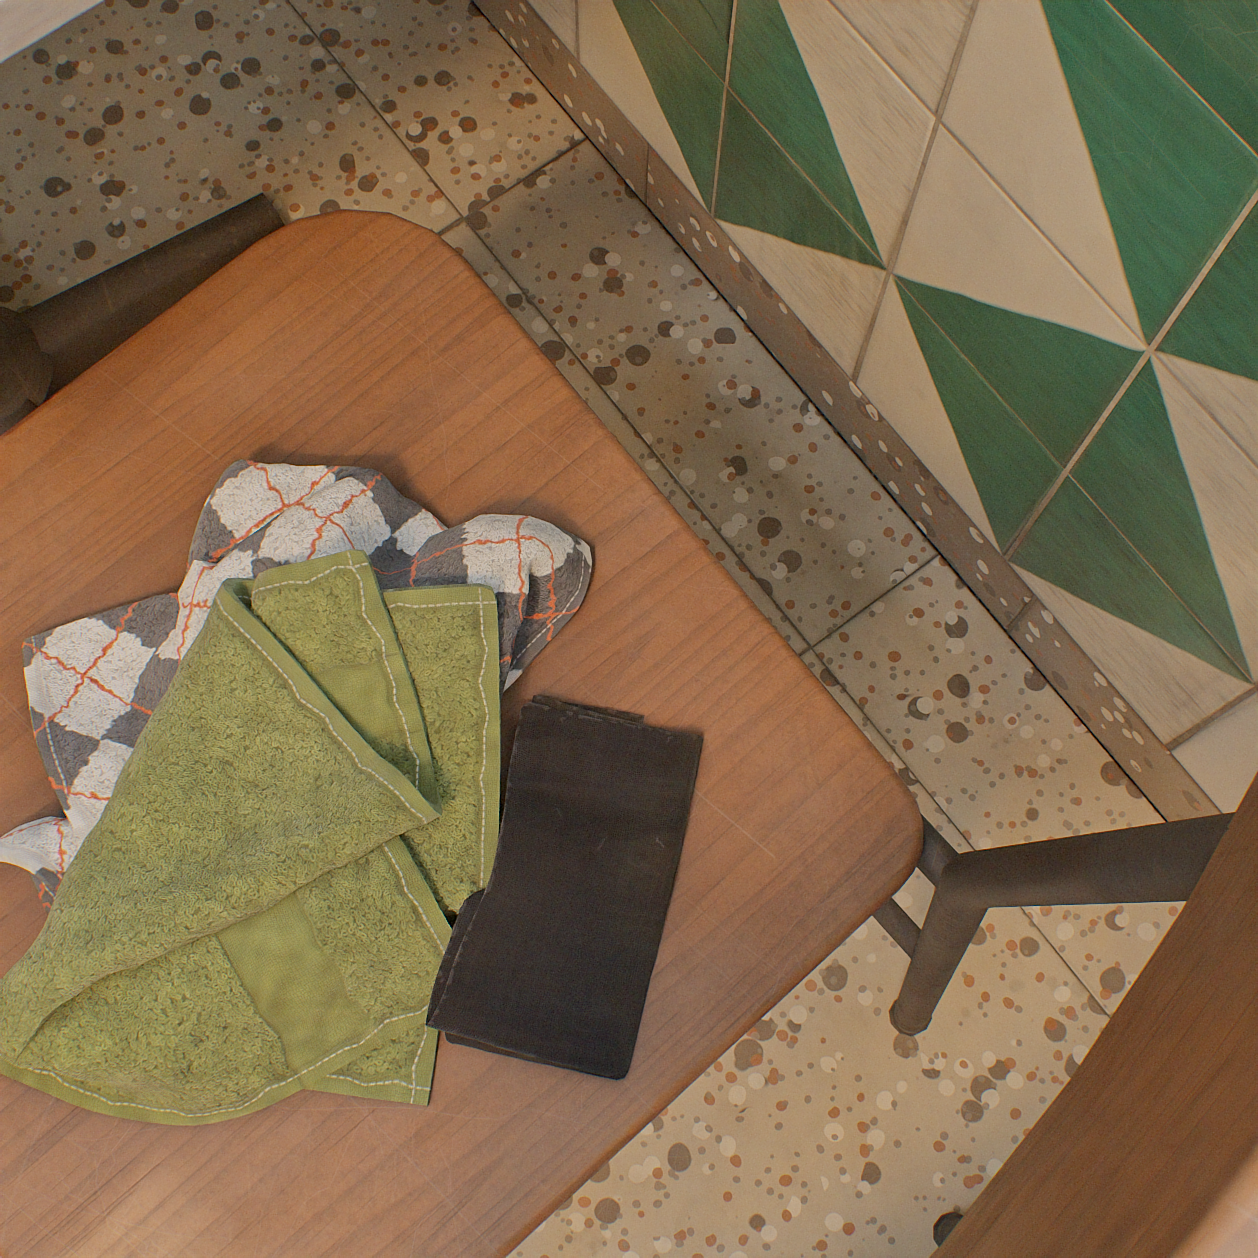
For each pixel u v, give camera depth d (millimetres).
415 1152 606
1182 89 641
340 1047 605
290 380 693
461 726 624
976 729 1110
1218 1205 243
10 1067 608
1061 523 957
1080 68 687
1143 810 1093
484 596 614
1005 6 705
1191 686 942
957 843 1088
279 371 694
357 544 639
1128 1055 352
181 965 586
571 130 1240
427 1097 607
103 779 616
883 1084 1045
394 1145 607
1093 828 1090
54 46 1263
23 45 424
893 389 1043
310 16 1269
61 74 1256
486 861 614
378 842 596
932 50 772
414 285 705
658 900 624
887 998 1060
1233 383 730
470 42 1262
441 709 624
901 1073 1047
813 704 653
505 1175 604
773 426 1172
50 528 675
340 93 1250
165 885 581
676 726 650
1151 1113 306
